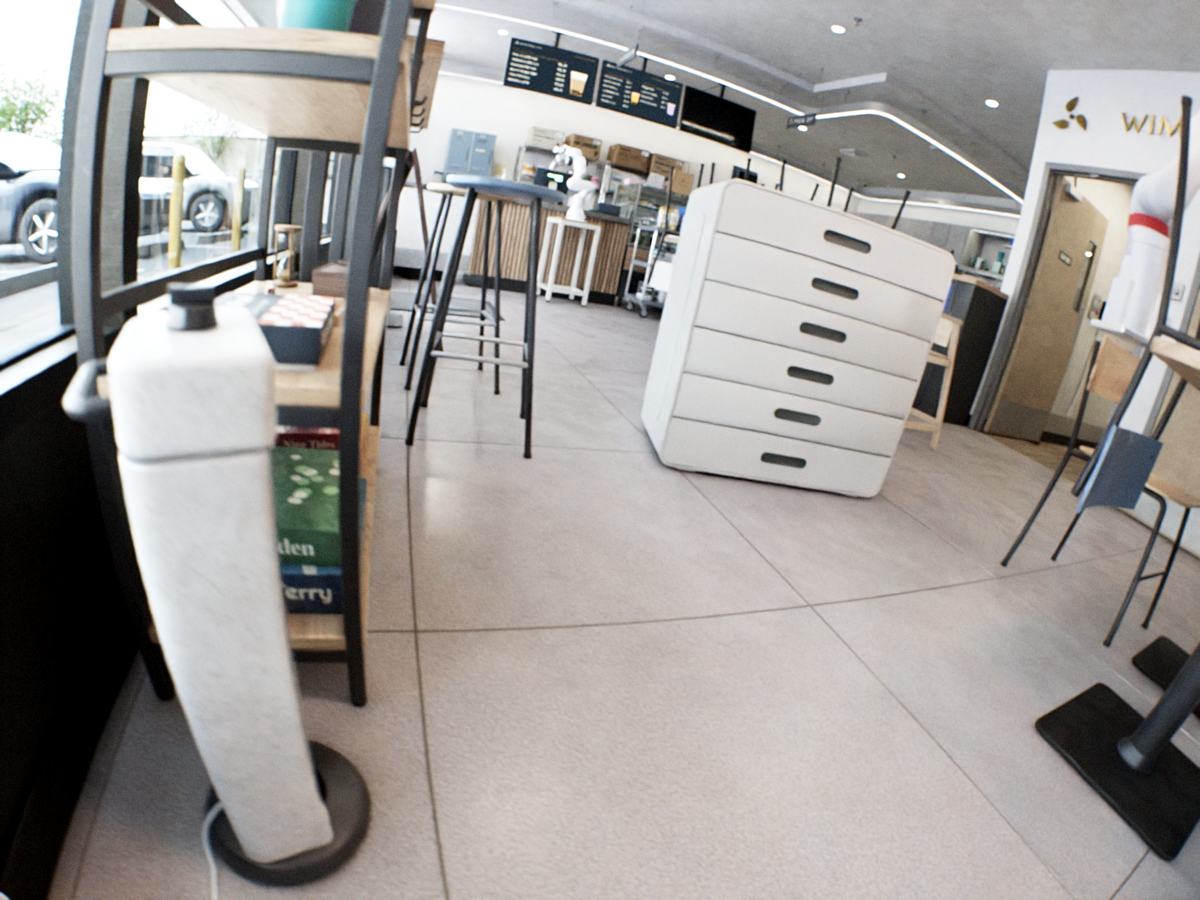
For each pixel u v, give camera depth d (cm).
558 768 66.8
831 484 176.4
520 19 401.7
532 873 52.3
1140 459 86.8
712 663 91.7
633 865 55.2
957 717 85.0
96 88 30.8
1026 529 144.6
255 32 34.1
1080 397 423.1
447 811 57.5
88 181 34.2
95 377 28.2
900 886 53.8
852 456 172.6
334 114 66.0
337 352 61.9
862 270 147.7
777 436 168.2
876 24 319.9
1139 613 134.9
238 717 34.6
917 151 573.8
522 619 93.8
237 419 27.4
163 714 57.1
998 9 231.8
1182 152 53.5
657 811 62.8
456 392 201.6
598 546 121.2
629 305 544.9
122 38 29.8
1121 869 51.3
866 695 88.7
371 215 44.7
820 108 497.3
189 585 29.0
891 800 67.2
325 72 37.8
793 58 439.9
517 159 706.5
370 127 41.2
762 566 126.0
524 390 182.6
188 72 33.7
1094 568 164.3
